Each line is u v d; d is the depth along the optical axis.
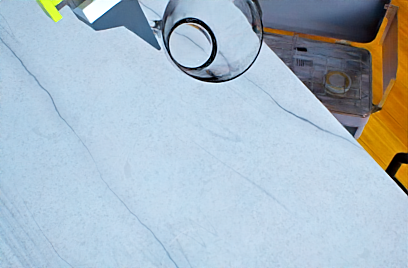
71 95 0.736
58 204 0.643
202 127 0.716
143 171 0.674
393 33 1.685
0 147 0.684
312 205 0.657
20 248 0.609
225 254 0.617
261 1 1.811
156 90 0.748
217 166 0.683
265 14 1.851
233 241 0.626
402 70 1.952
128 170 0.674
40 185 0.656
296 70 1.753
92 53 0.781
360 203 0.662
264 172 0.681
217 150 0.696
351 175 0.684
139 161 0.682
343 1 1.749
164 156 0.688
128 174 0.670
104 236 0.623
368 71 1.761
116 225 0.631
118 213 0.640
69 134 0.700
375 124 1.807
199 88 0.753
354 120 1.675
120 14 0.380
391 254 0.626
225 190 0.664
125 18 0.385
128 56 0.781
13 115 0.713
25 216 0.632
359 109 1.670
